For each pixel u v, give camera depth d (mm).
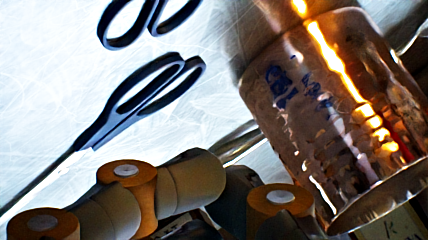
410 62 774
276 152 620
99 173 266
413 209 973
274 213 267
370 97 588
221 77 616
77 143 586
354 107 586
